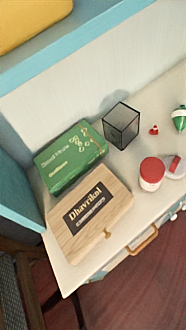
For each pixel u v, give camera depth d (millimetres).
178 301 772
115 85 503
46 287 921
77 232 336
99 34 182
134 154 455
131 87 549
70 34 165
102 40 391
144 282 836
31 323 501
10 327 504
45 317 854
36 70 168
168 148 441
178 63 602
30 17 163
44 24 174
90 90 462
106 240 363
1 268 597
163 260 863
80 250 318
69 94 432
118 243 355
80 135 467
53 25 183
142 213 374
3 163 364
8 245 561
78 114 492
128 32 417
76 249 321
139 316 776
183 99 513
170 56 563
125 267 885
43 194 457
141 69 524
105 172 391
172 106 509
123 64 471
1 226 653
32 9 159
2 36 159
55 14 174
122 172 436
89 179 391
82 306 843
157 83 575
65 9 177
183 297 775
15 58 163
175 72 582
